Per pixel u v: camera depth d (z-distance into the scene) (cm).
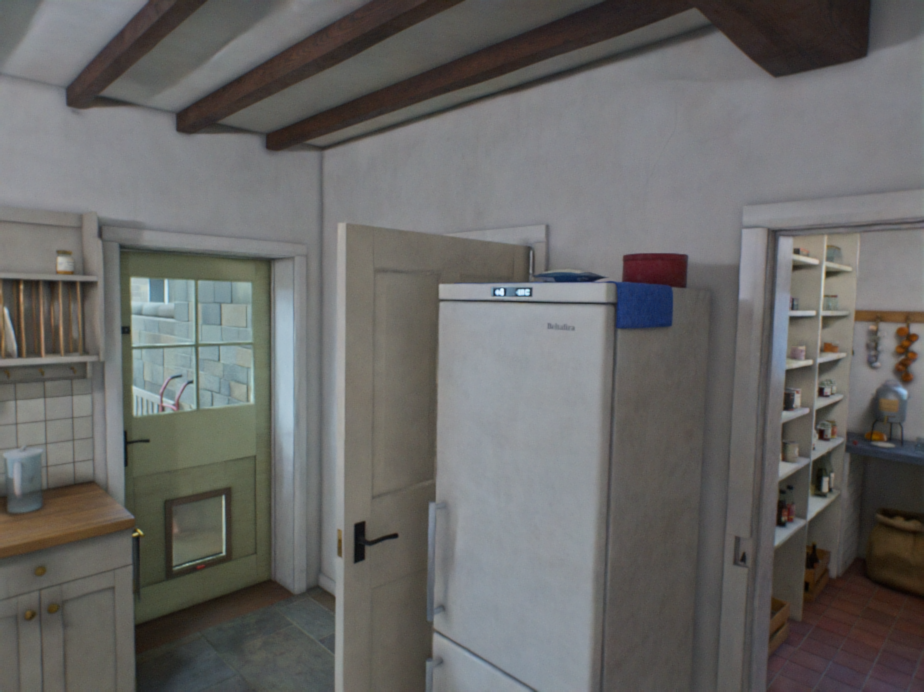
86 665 225.2
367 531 190.5
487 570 173.2
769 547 195.4
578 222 223.8
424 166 284.6
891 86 154.1
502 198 250.3
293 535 351.7
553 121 230.2
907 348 394.6
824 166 165.6
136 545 250.6
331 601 346.7
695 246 192.3
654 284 159.8
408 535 203.2
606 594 152.5
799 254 300.4
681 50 193.2
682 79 193.4
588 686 149.7
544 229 232.6
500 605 170.0
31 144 250.2
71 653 221.4
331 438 352.5
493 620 172.2
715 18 138.7
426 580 211.6
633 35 195.0
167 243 289.4
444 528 185.9
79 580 221.0
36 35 204.4
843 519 389.5
